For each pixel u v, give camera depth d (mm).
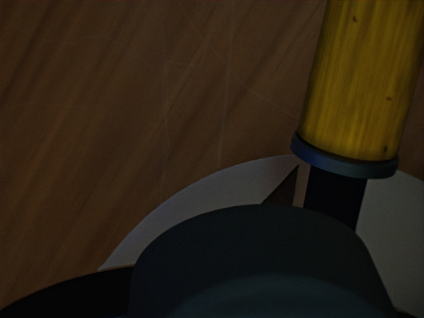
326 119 88
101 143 190
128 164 190
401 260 140
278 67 176
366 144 87
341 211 95
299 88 176
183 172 188
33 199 198
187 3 176
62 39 184
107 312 125
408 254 142
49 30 184
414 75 87
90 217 196
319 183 93
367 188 156
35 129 192
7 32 186
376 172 88
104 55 183
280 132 180
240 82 179
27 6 183
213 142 184
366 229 145
